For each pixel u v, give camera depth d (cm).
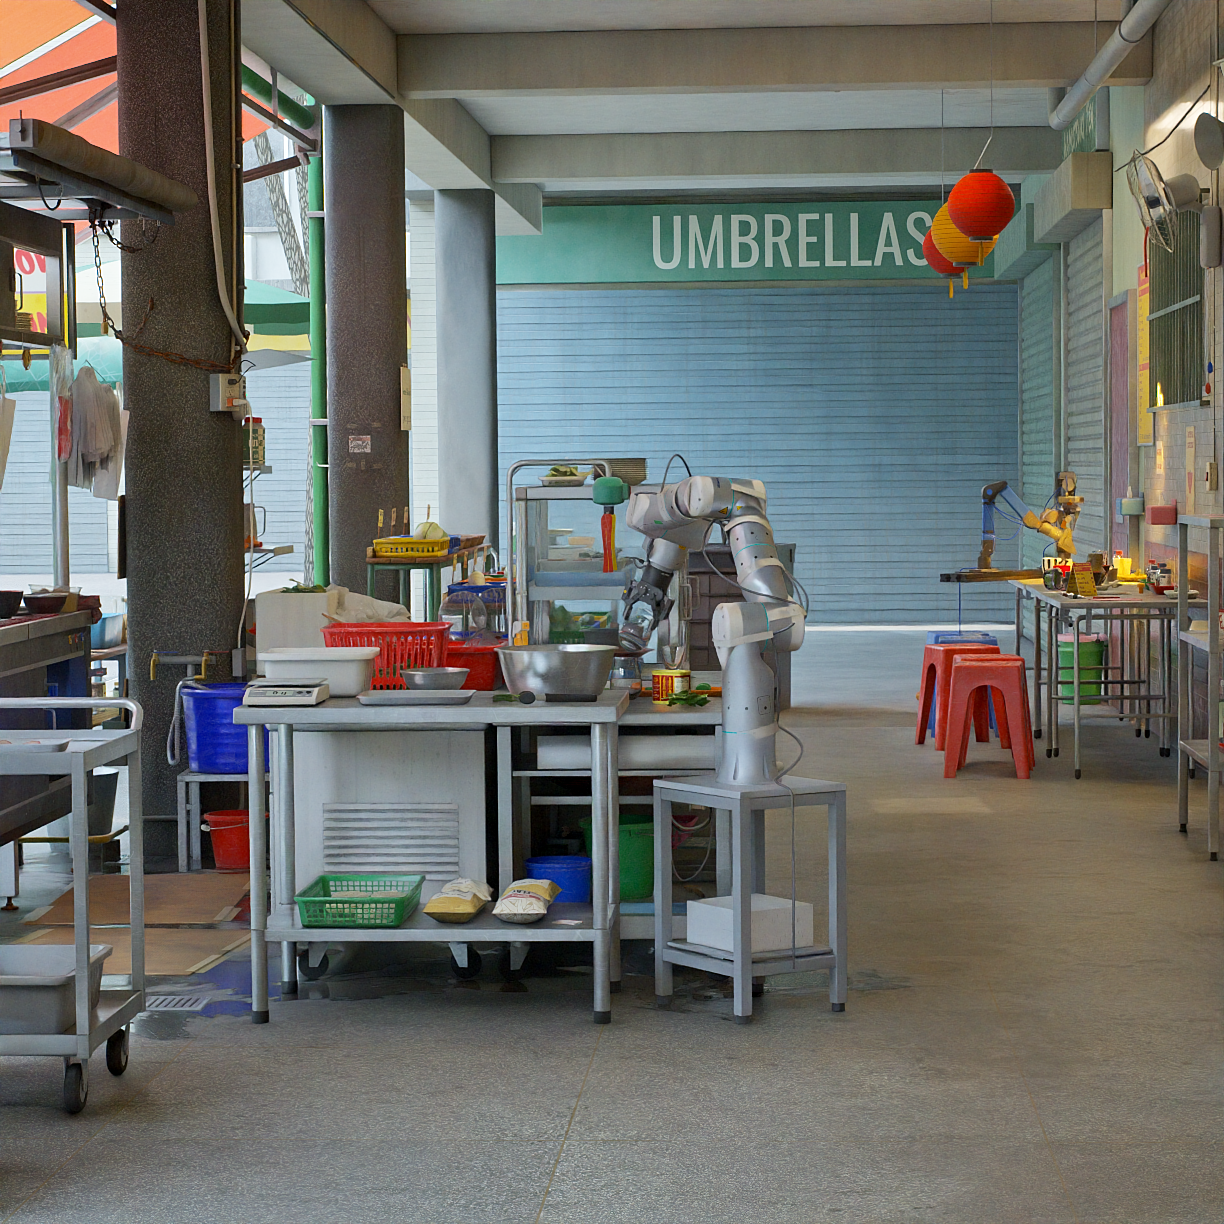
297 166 1428.2
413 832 757.8
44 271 977.8
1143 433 1467.9
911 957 791.6
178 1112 610.2
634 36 1437.4
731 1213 523.4
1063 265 1848.6
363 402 1451.3
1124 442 1519.6
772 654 1543.7
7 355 976.3
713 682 850.2
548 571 822.4
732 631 710.2
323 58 1281.8
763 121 1828.4
